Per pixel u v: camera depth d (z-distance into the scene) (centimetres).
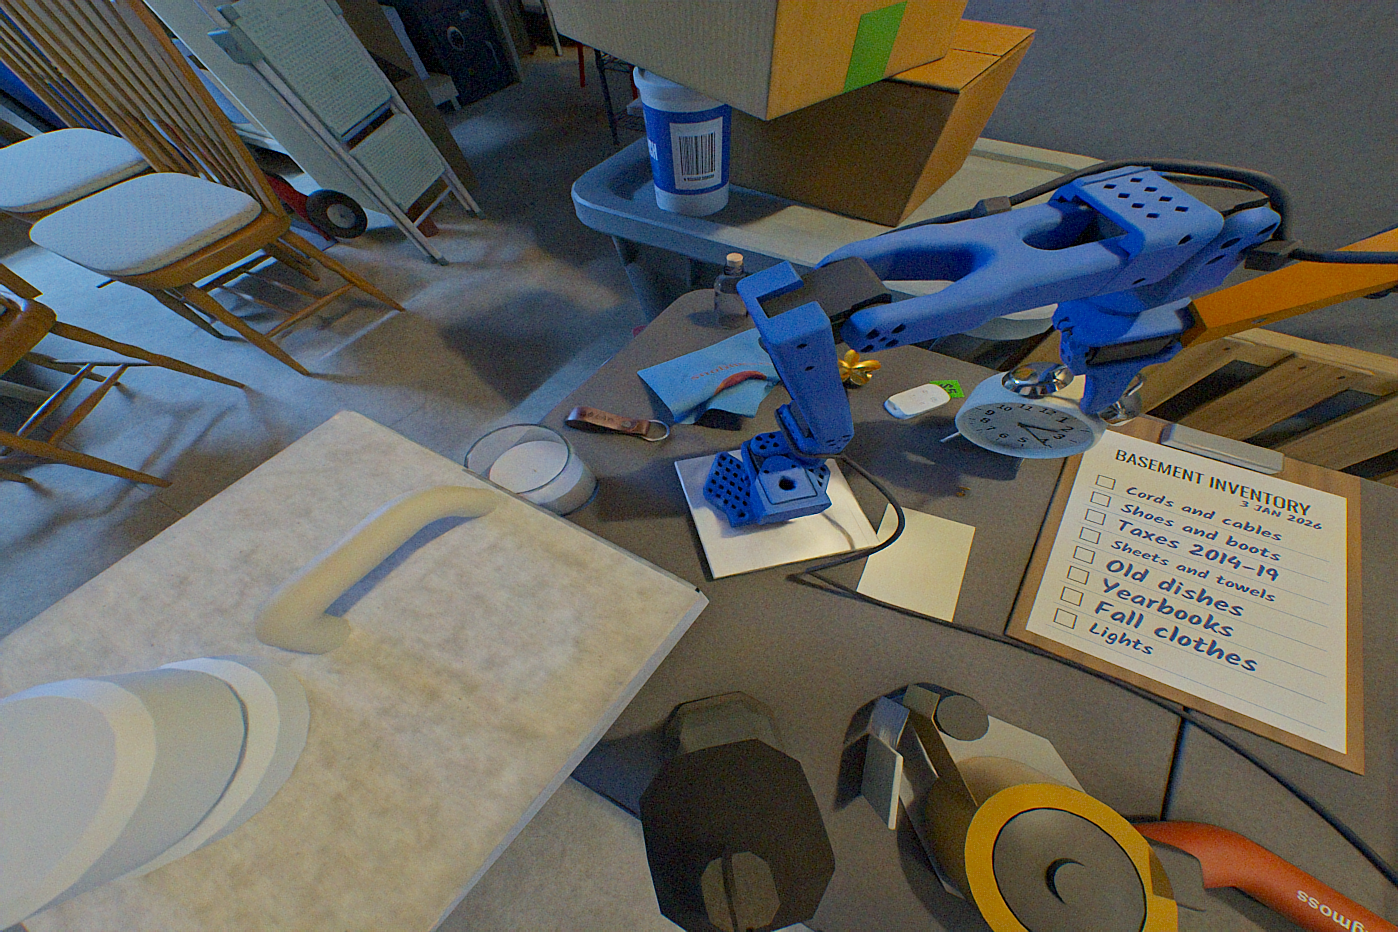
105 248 98.6
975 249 17.0
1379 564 35.3
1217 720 30.4
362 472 14.0
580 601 11.8
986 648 33.0
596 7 39.3
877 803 26.0
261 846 9.4
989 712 31.0
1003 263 16.2
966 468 40.6
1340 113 44.4
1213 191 15.8
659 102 40.9
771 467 31.7
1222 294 20.2
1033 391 30.9
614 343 141.3
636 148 58.7
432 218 179.1
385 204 139.1
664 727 31.1
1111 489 38.7
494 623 11.6
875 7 31.9
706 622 34.5
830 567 36.4
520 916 74.9
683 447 42.6
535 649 11.2
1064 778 28.8
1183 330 21.4
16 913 6.7
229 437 126.9
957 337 48.7
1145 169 16.3
